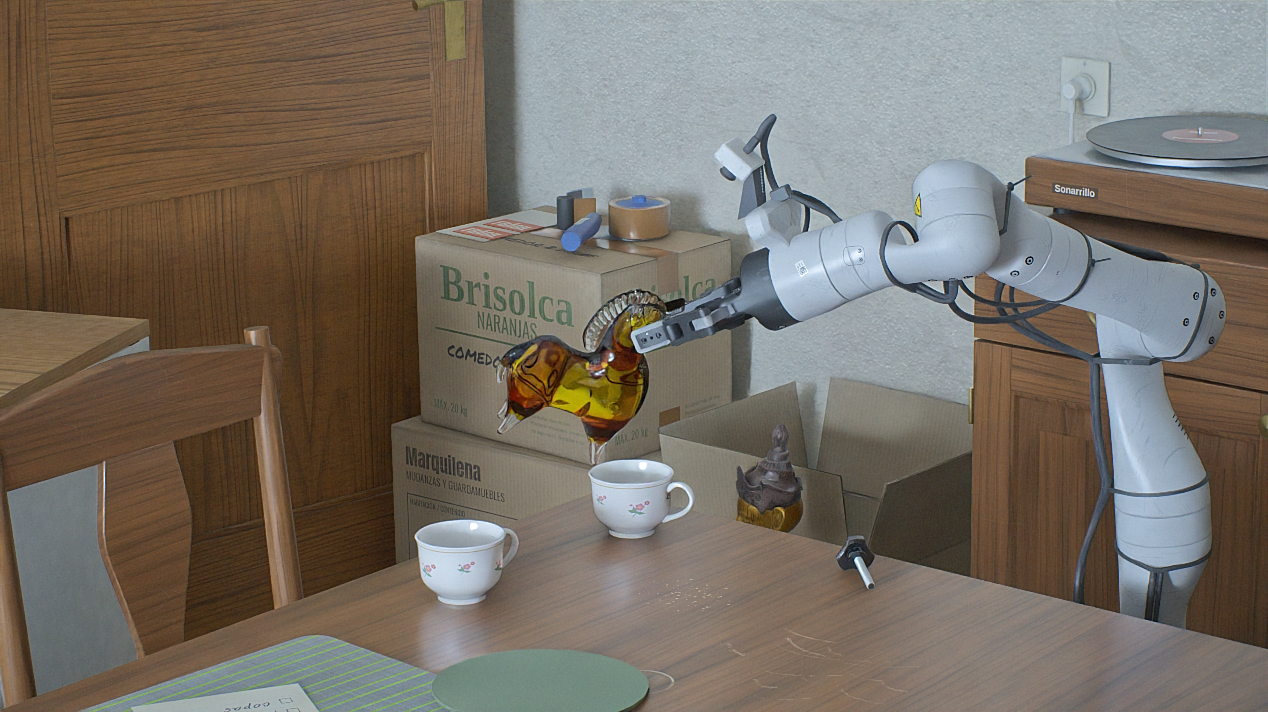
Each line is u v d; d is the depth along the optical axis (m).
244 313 4.846
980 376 4.160
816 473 4.399
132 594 3.142
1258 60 4.298
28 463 3.032
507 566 3.063
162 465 3.162
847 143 4.786
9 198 4.516
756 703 2.701
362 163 4.938
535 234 4.926
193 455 4.830
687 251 4.811
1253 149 4.056
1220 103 4.350
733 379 5.034
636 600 2.961
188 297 4.770
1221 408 3.928
